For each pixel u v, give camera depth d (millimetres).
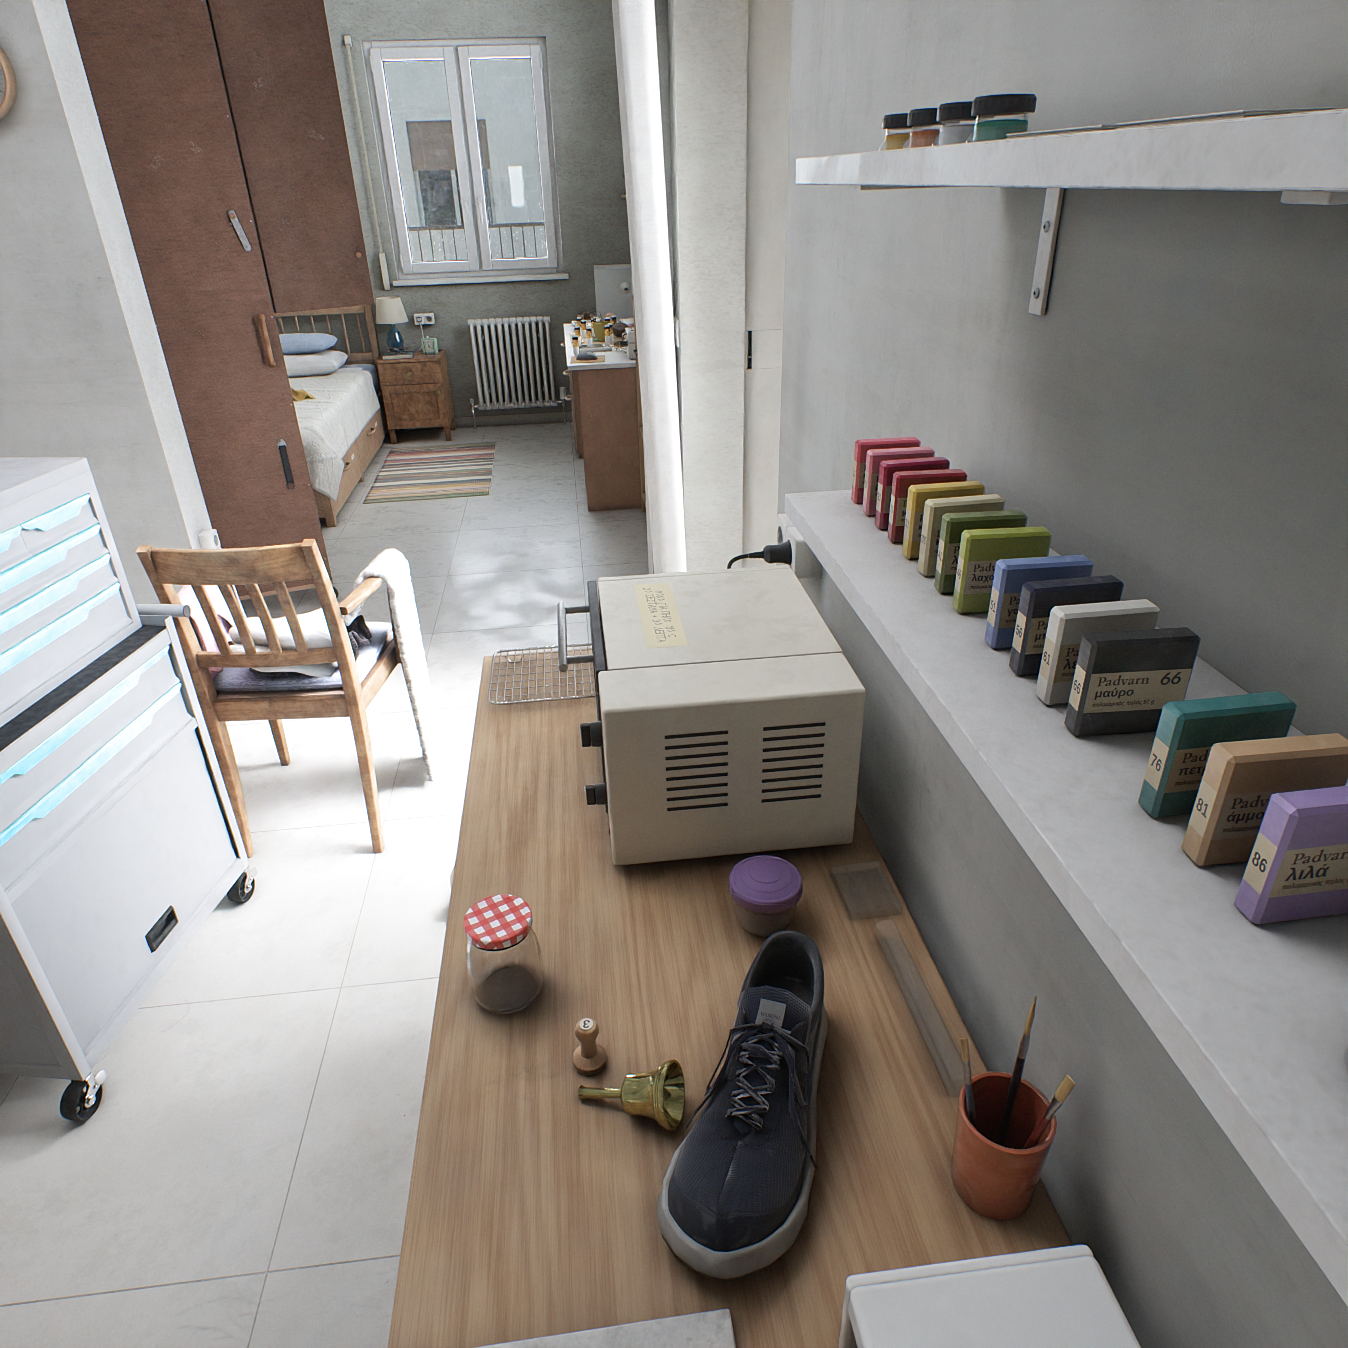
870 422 1117
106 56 2850
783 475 1602
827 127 1196
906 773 1087
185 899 2032
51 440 2941
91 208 2656
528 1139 801
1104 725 472
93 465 2991
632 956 985
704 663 1077
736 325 2848
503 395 6528
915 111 619
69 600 1752
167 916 1989
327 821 2539
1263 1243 535
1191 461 544
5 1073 1737
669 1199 710
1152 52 550
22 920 1583
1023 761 458
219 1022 1936
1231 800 368
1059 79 651
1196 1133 589
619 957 984
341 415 5108
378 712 3057
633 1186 760
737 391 2944
